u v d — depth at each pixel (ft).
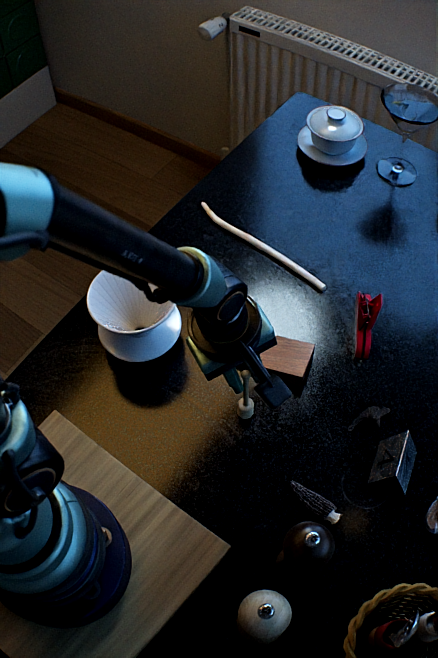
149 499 2.504
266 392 1.911
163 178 6.882
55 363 2.903
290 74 4.821
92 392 2.823
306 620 2.285
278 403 1.919
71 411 2.776
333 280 3.112
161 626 2.232
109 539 2.265
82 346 2.947
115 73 6.645
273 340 2.153
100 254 1.273
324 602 2.321
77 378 2.861
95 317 2.601
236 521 2.510
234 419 2.745
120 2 5.673
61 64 7.079
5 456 1.366
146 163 7.016
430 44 4.128
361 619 1.913
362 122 3.427
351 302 3.043
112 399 2.804
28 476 1.481
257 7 4.828
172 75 6.147
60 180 6.926
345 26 4.478
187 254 1.622
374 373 2.843
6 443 1.399
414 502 2.523
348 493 2.557
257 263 3.173
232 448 2.676
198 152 6.831
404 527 2.469
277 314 3.016
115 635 2.209
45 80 7.242
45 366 2.895
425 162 3.549
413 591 1.970
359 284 3.097
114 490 2.525
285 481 2.594
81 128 7.391
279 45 4.616
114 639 2.200
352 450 2.656
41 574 1.783
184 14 5.360
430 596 1.980
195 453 2.667
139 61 6.259
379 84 4.342
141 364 2.892
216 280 1.655
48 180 1.066
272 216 3.332
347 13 4.361
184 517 2.463
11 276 6.242
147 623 2.237
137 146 7.172
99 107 7.275
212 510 2.536
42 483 1.538
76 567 1.900
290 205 3.371
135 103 6.870
